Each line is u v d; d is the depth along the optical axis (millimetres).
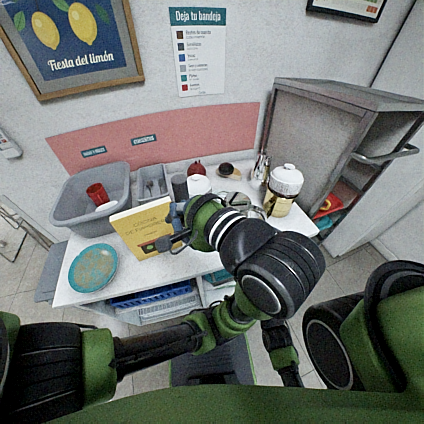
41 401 122
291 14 504
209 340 323
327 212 749
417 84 615
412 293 95
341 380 139
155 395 78
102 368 189
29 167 635
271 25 520
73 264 517
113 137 676
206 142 837
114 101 580
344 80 754
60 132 588
